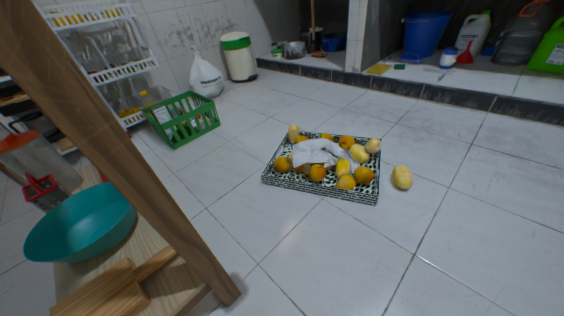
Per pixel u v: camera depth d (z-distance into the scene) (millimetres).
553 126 959
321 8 2171
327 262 624
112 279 463
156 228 320
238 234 733
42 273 711
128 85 1533
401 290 547
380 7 1350
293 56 1935
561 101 933
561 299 494
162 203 311
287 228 727
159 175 1039
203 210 834
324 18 2205
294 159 889
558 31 1071
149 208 299
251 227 748
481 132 989
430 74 1328
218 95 1767
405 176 763
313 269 614
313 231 706
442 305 513
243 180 938
